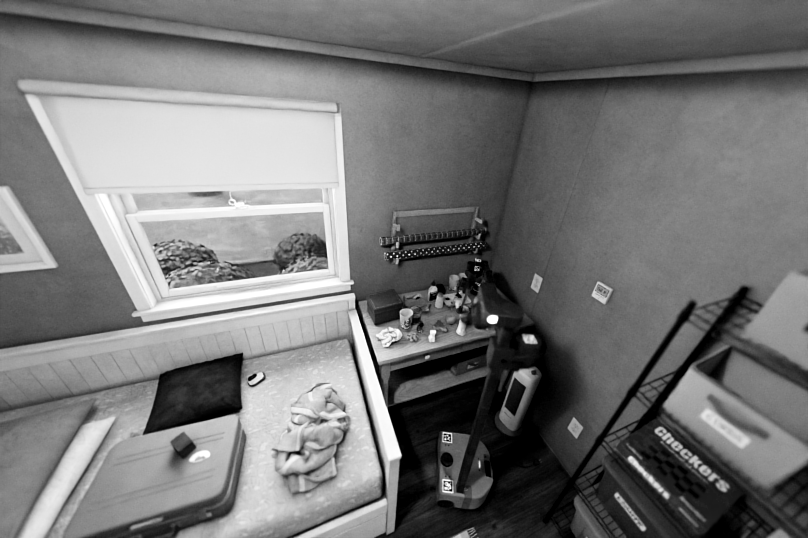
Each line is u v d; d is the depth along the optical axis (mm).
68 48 997
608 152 1325
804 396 839
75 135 1084
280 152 1359
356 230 1724
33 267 1229
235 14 894
